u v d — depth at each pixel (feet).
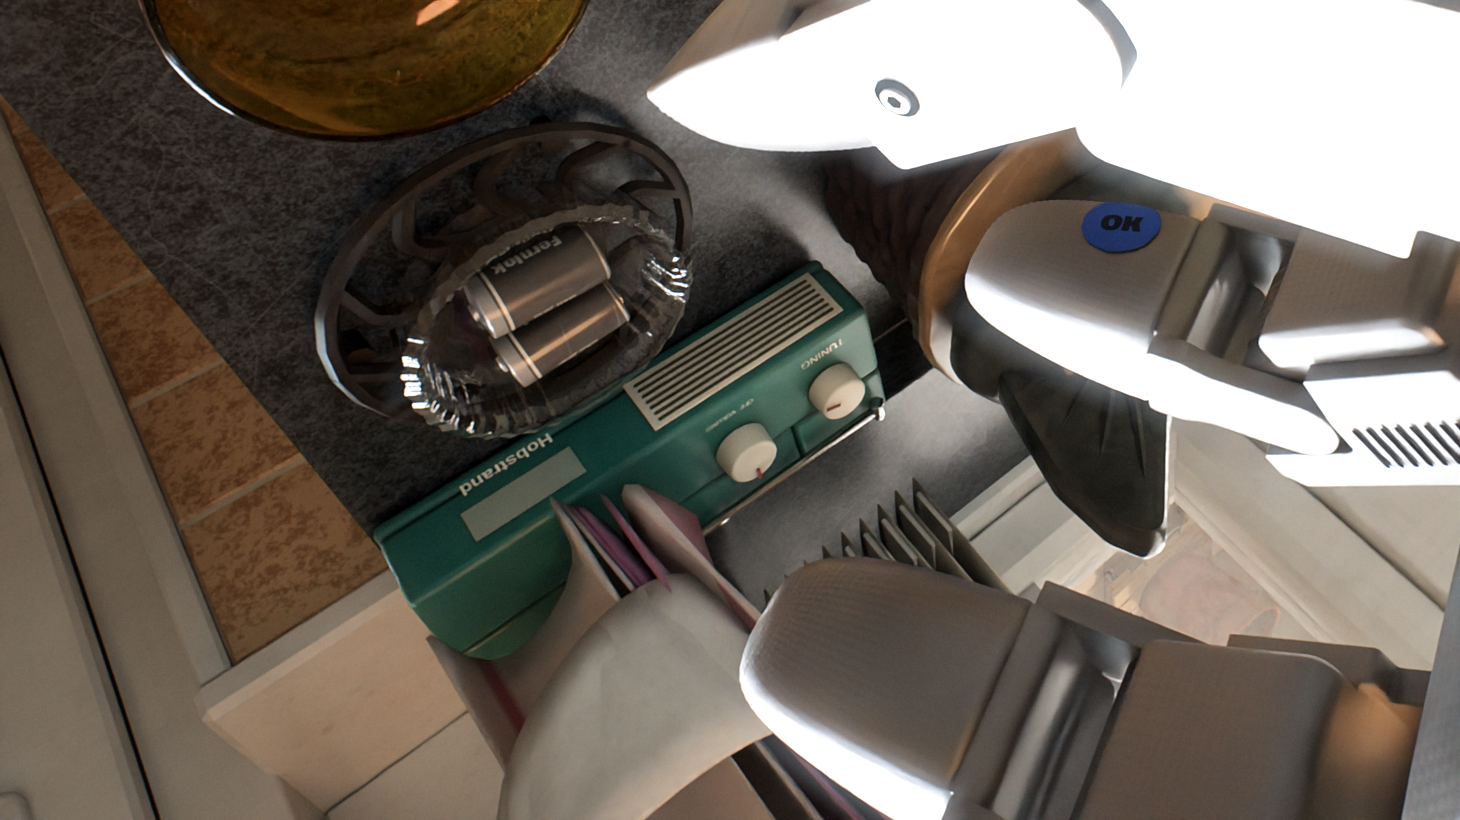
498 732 1.678
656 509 1.773
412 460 1.870
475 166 1.685
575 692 1.512
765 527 2.337
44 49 1.293
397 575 1.814
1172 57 0.249
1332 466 0.531
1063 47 0.259
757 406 2.072
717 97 0.338
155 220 1.449
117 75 1.348
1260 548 2.887
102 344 2.507
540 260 1.643
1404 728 0.391
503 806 1.444
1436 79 0.225
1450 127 0.232
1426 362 0.459
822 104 0.317
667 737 1.458
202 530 2.206
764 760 1.591
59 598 2.275
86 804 2.029
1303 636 13.625
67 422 2.607
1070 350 0.561
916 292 1.925
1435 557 2.738
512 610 1.925
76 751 2.087
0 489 2.434
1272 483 2.918
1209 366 0.522
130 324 2.534
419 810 2.218
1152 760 0.386
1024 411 1.784
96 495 2.486
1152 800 0.376
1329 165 0.253
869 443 2.430
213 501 2.248
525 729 1.491
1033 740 0.441
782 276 2.211
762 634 0.473
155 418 2.374
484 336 1.761
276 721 2.047
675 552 1.775
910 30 0.276
